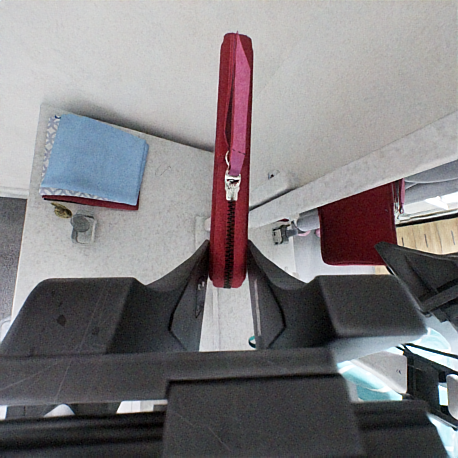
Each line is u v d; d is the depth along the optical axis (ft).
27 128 1.669
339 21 0.936
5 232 2.787
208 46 1.150
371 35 0.808
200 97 1.490
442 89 0.617
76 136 1.352
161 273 1.554
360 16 0.850
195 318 0.331
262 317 0.313
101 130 1.442
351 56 0.878
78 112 1.545
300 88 1.134
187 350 0.282
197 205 1.826
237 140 0.406
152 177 1.641
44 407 1.054
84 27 1.020
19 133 1.719
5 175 2.378
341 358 0.180
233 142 0.400
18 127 1.651
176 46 1.138
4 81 1.265
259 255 0.376
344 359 0.187
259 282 0.328
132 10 0.968
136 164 1.529
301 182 1.097
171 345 0.212
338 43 0.936
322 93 1.002
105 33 1.052
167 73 1.290
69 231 1.286
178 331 0.226
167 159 1.740
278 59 1.253
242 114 0.413
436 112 0.627
